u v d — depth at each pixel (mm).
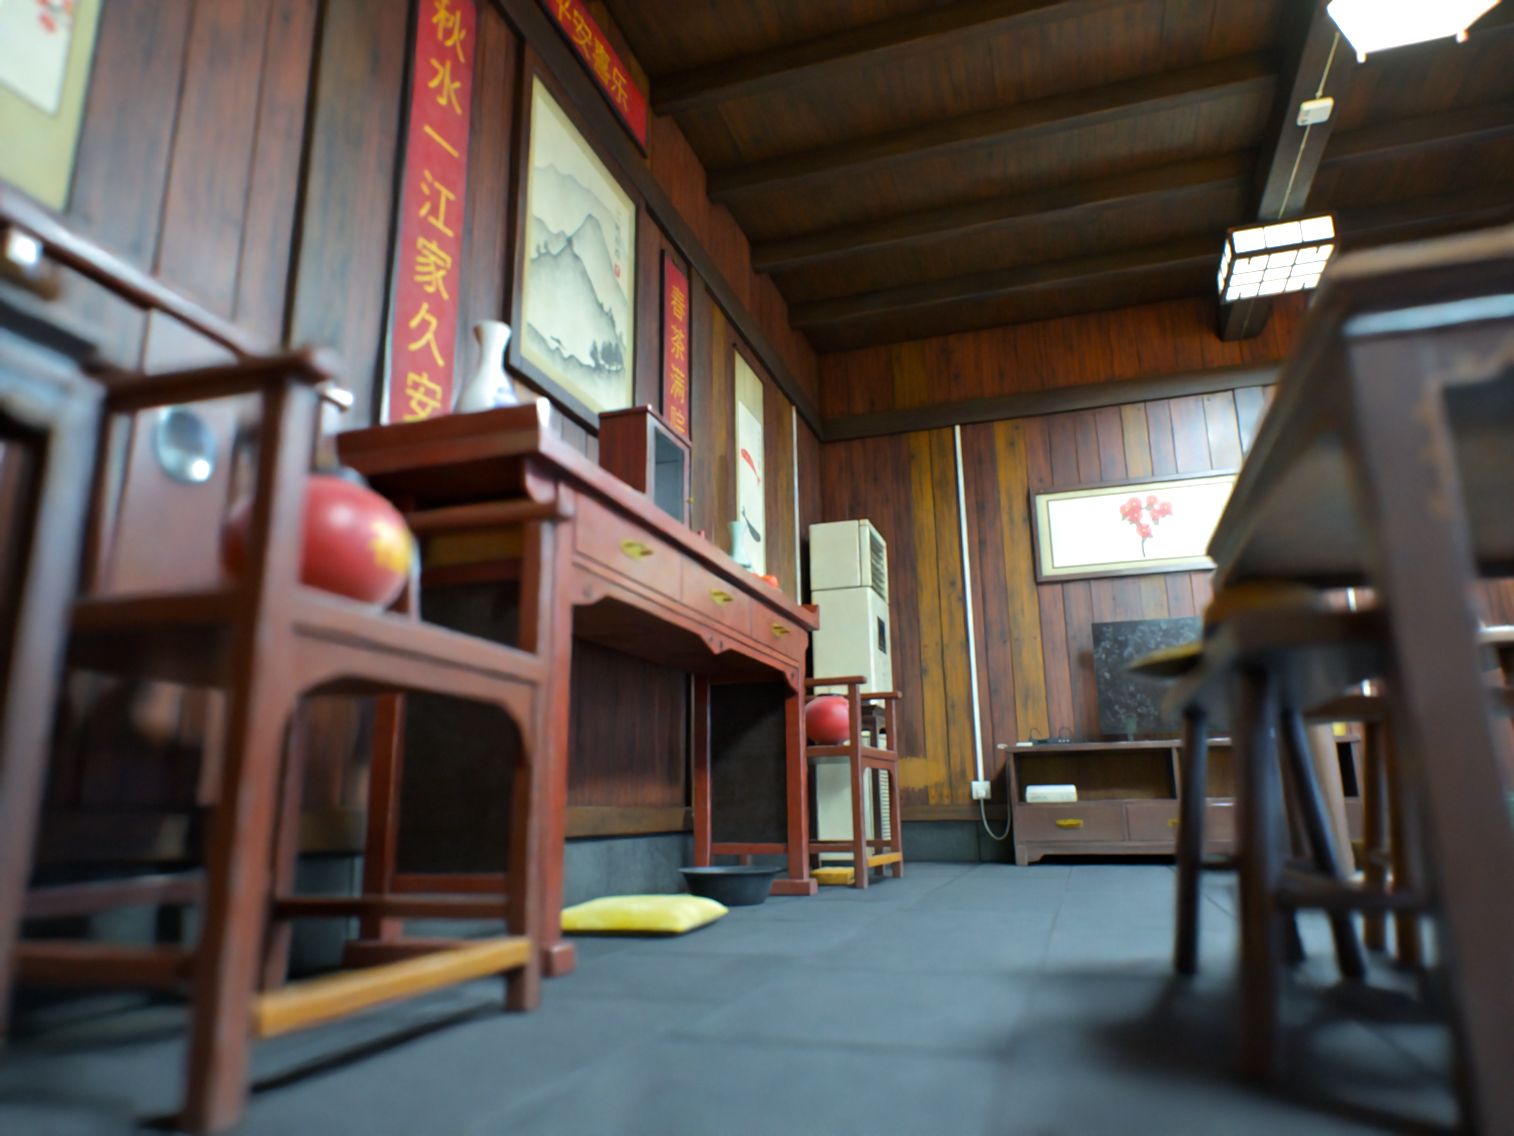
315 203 1955
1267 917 1036
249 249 1811
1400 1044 1144
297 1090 1021
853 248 4785
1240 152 4300
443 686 1273
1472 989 794
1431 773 835
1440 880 817
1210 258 4911
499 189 2679
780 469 5116
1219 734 4987
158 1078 1076
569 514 1578
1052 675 5299
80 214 1498
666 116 3965
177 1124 879
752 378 4750
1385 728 1789
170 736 1566
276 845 1562
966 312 5661
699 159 4301
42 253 1283
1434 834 825
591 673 2933
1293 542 1659
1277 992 1017
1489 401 1085
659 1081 1035
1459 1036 803
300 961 1777
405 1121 911
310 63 2011
